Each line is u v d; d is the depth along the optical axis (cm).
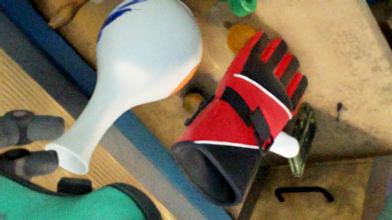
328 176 72.9
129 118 93.6
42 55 85.9
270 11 60.2
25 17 80.4
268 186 81.0
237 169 44.8
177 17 58.8
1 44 80.3
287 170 81.0
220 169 43.5
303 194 73.5
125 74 55.7
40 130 27.4
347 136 71.9
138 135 94.6
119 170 66.4
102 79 56.2
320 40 60.0
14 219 14.7
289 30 61.2
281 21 60.6
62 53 84.7
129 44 56.0
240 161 45.3
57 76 87.5
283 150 57.2
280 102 55.0
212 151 43.3
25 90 57.9
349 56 59.8
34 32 81.2
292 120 75.2
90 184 17.3
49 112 59.8
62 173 59.5
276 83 55.6
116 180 65.7
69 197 15.2
